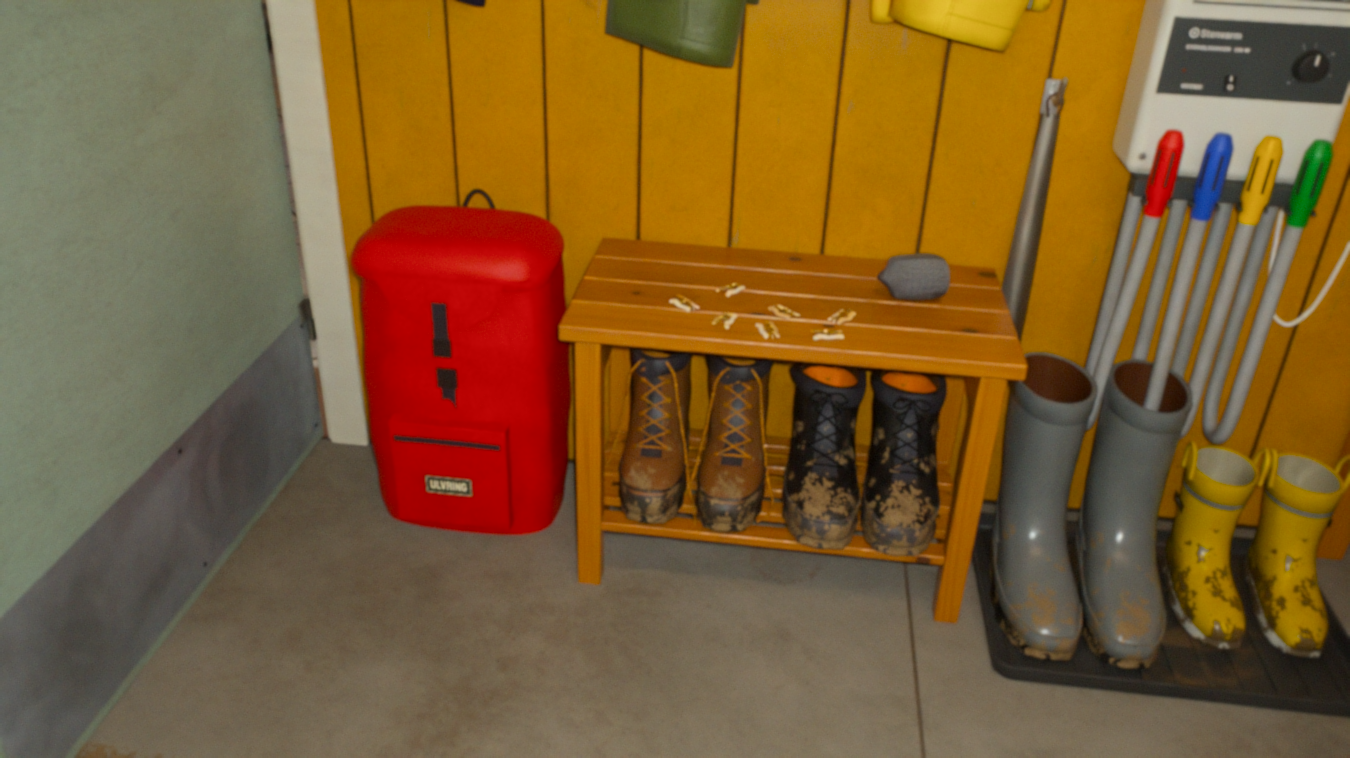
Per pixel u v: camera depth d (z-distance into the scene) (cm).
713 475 161.7
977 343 145.1
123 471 139.0
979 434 146.8
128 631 143.1
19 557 120.9
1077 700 149.9
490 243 155.6
